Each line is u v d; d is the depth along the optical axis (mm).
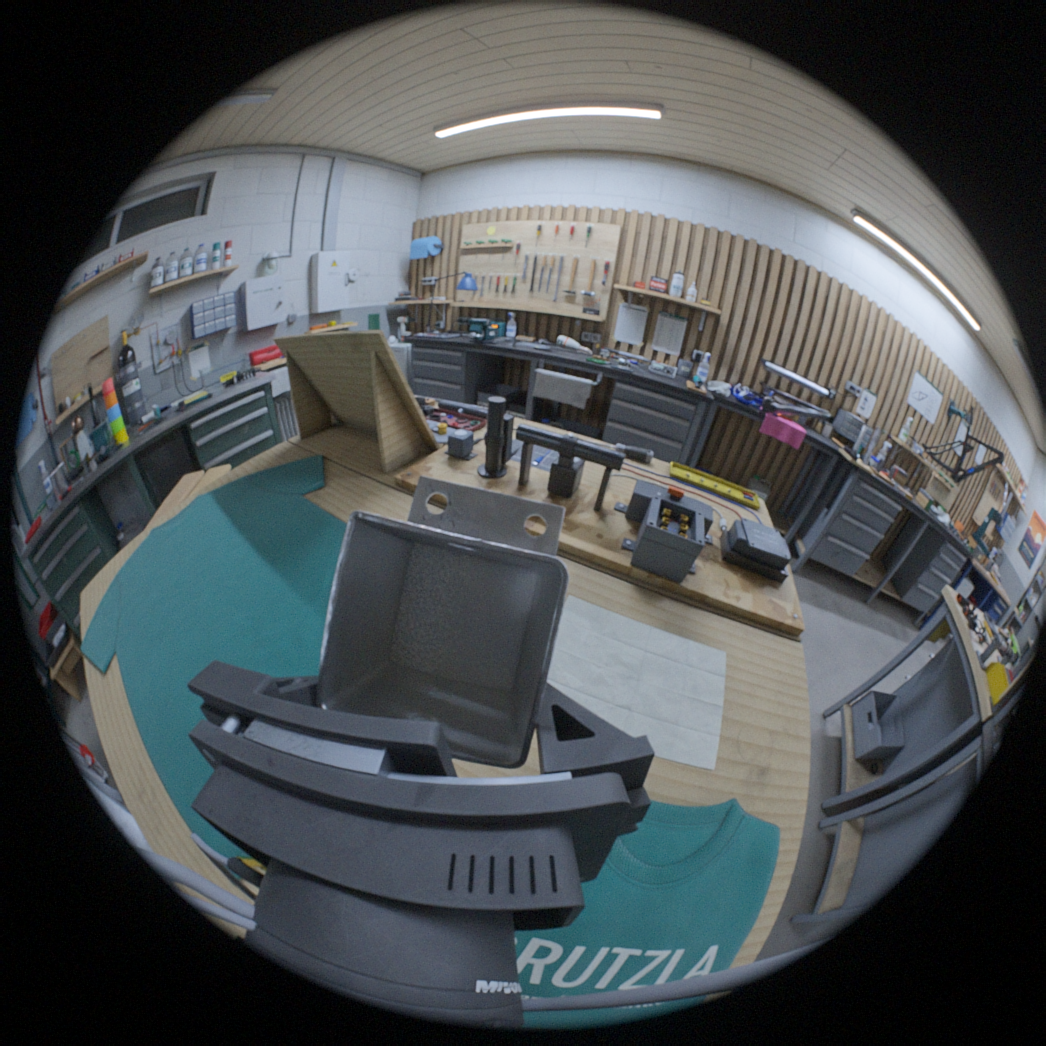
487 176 1622
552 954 60
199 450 991
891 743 484
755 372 1761
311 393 676
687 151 936
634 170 1268
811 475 1834
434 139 1098
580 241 1717
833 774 636
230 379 1080
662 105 517
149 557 293
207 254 716
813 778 661
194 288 781
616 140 1043
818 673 1113
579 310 2033
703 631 381
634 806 65
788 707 276
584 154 1292
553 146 1263
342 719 55
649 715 284
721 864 119
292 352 552
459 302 2255
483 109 763
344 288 1791
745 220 1185
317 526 450
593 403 2455
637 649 354
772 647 356
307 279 1540
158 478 1043
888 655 1109
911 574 1265
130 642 168
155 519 626
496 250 1965
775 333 1530
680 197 1287
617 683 316
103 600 171
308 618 319
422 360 2164
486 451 583
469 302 2226
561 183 1519
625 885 119
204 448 1018
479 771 227
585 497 582
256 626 287
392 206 1740
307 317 1725
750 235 1241
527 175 1541
